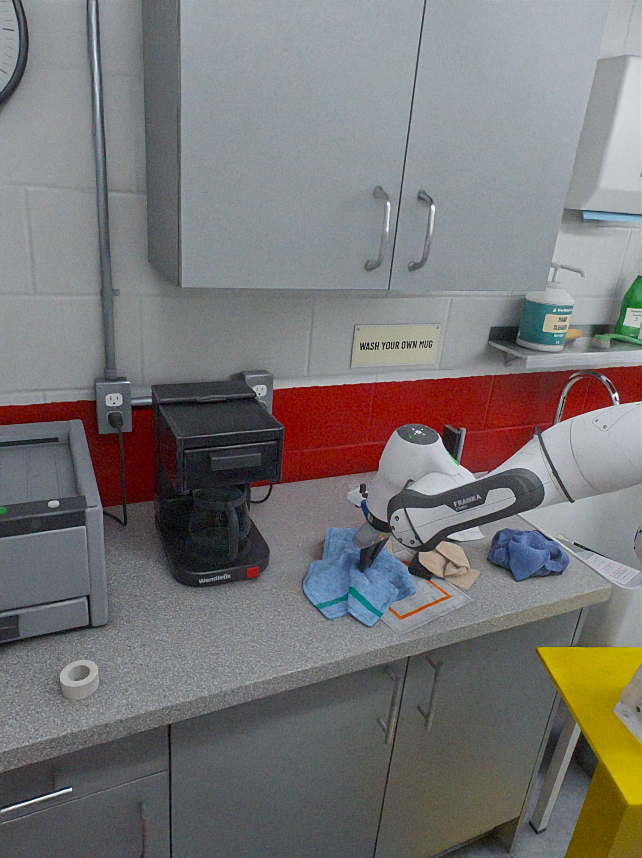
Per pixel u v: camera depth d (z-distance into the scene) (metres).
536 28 1.083
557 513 1.919
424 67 1.027
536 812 1.710
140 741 0.962
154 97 1.053
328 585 1.183
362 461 1.679
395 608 1.154
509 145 1.150
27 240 1.147
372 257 1.120
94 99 1.087
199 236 0.979
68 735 0.850
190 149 0.926
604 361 1.691
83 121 1.112
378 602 1.148
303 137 0.988
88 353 1.269
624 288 1.843
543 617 1.225
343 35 0.955
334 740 1.162
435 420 1.732
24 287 1.174
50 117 1.089
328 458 1.627
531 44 1.091
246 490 1.198
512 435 1.885
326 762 1.177
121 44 1.092
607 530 2.032
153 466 1.287
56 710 0.881
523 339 1.640
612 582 1.386
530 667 1.349
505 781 1.496
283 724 1.085
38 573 0.952
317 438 1.588
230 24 0.885
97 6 1.040
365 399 1.604
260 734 1.070
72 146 1.120
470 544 1.390
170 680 0.949
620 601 1.386
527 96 1.127
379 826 1.341
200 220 0.970
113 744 0.942
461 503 0.863
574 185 1.552
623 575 1.835
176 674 0.961
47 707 0.885
